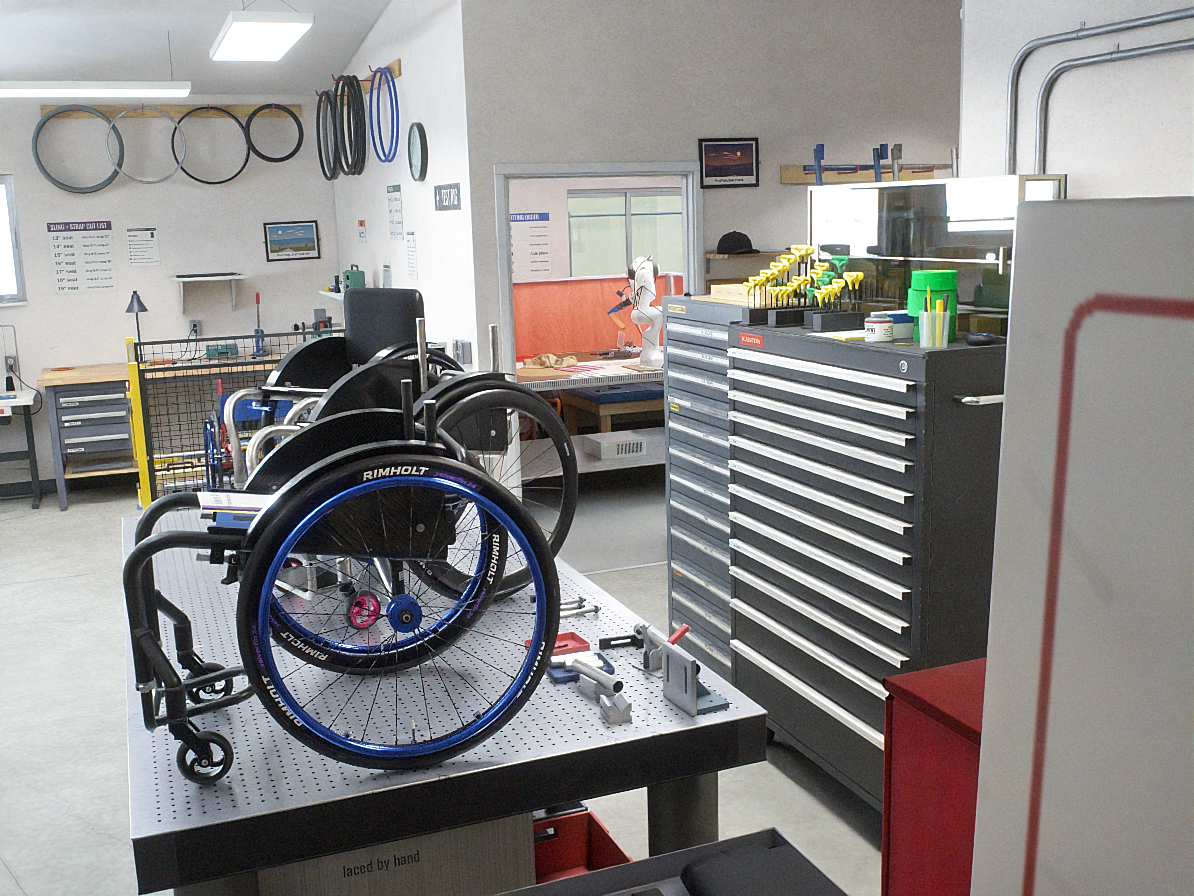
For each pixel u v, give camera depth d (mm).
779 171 6161
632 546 6746
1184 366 138
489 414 3164
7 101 8052
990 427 3113
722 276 6141
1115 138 3019
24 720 4580
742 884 2181
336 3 6644
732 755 2424
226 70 7901
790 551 3733
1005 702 171
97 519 7742
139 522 2385
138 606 2143
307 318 9043
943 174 6535
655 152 5890
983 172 3493
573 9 5615
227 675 2415
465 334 5900
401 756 2181
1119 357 147
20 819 3804
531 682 2268
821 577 3576
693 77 5897
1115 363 148
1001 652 172
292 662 2786
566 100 5678
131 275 8531
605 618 3028
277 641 2601
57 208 8279
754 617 3944
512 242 9532
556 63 5629
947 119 6485
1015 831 171
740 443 3915
